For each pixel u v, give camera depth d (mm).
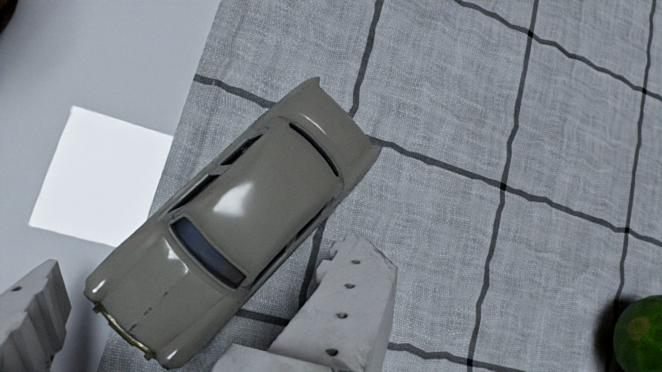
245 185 112
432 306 161
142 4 142
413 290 159
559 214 183
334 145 132
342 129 134
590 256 185
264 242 113
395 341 155
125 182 135
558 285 179
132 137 137
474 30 179
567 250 182
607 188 192
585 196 188
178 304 116
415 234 162
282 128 121
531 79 185
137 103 138
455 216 167
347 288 91
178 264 116
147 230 116
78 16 136
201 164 141
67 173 130
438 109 170
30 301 87
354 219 155
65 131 131
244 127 147
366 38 164
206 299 118
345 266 99
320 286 91
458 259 166
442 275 163
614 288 188
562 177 185
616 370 184
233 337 139
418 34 171
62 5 134
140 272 115
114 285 114
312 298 87
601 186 191
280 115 129
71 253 129
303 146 121
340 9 162
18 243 125
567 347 177
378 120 162
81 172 132
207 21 148
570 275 181
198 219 110
